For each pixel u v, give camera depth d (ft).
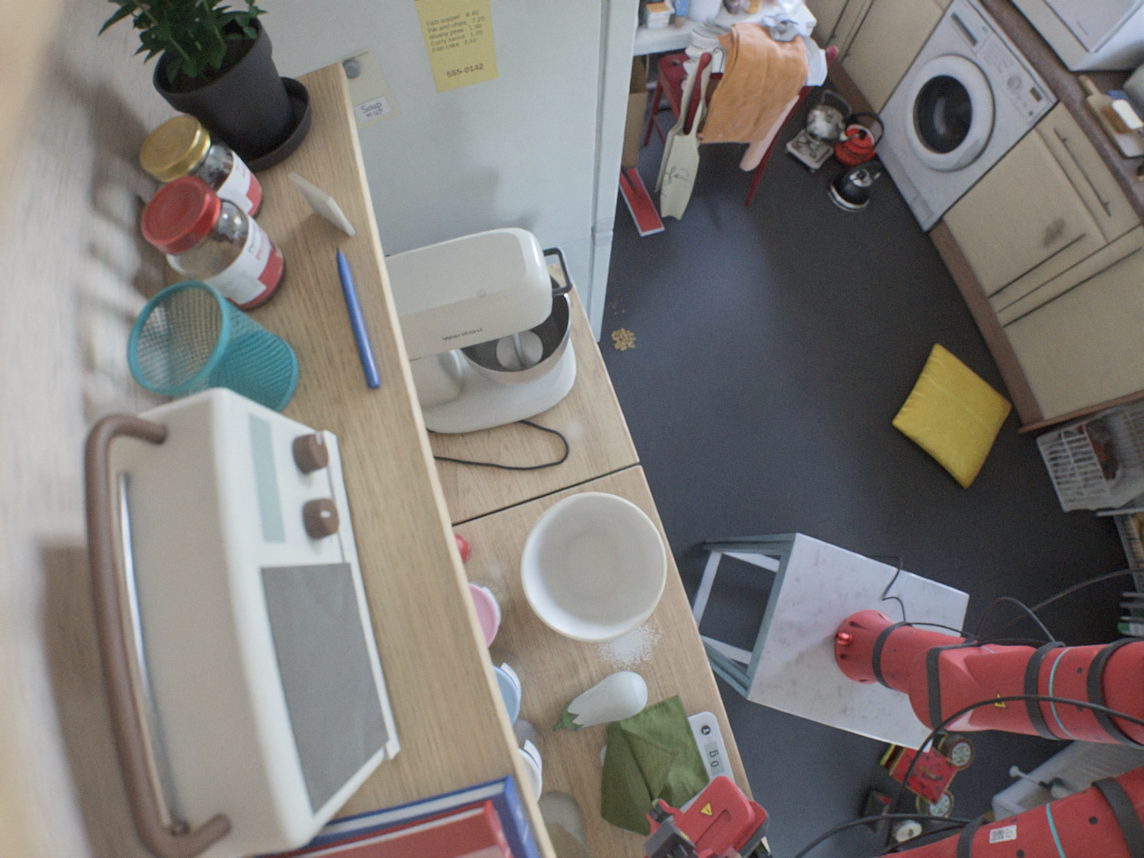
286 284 1.322
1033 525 5.750
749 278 6.529
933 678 1.956
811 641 3.165
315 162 1.414
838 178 6.616
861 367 6.245
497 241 2.080
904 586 3.226
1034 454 5.958
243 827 0.624
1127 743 1.088
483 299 2.031
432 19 1.868
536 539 2.636
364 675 0.999
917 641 2.471
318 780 0.717
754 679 3.121
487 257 2.063
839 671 3.116
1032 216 4.821
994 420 5.639
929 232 6.706
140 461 0.747
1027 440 6.002
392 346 1.275
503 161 2.855
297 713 0.728
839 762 5.213
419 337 2.125
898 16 5.410
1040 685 1.423
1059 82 3.802
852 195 6.539
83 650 0.768
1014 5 4.049
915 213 6.695
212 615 0.694
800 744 5.276
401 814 0.999
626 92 2.607
